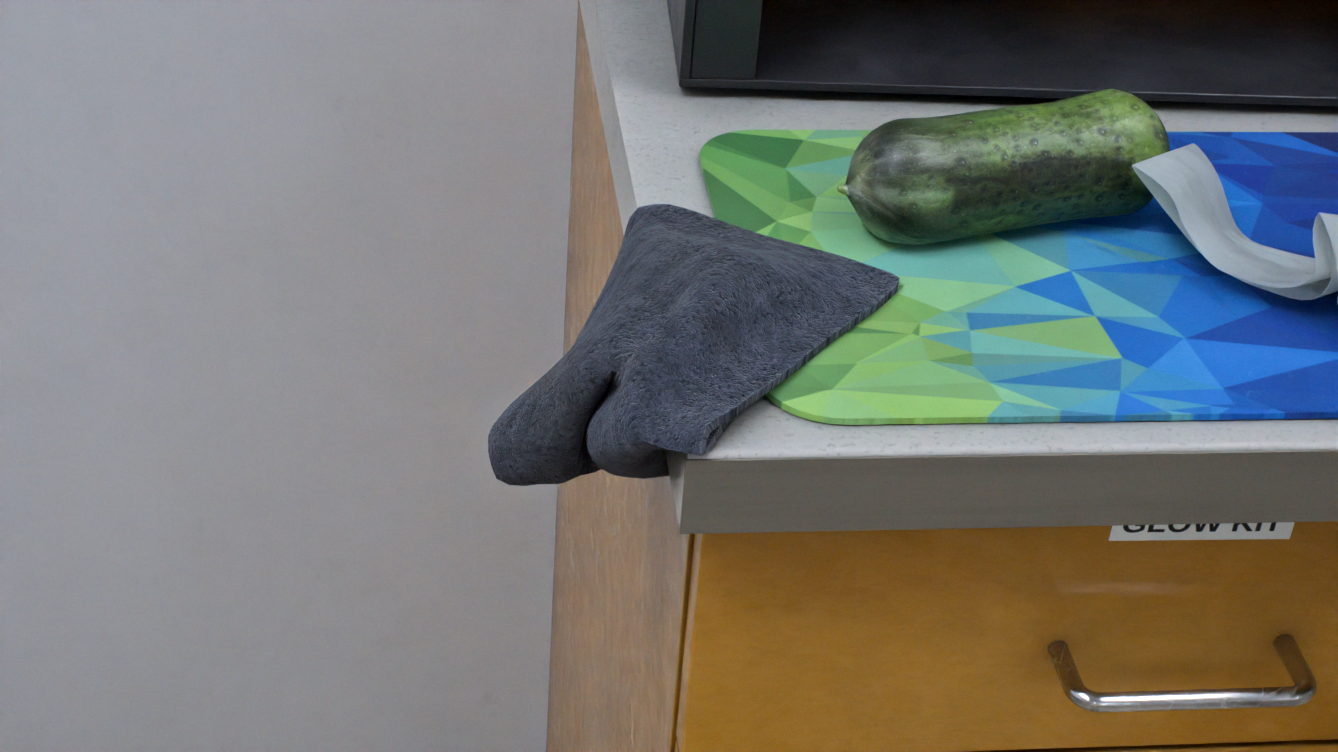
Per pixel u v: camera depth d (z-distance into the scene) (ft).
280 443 4.870
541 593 5.220
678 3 3.248
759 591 2.710
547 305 4.729
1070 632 2.813
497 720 5.455
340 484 4.957
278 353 4.725
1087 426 2.530
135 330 4.650
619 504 3.592
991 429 2.512
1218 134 3.205
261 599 5.134
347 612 5.188
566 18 4.327
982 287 2.772
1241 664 2.883
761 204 2.928
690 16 3.142
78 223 4.480
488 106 4.425
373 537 5.060
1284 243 2.925
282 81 4.340
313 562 5.084
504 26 4.323
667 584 2.952
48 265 4.531
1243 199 3.029
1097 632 2.818
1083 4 3.540
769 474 2.459
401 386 4.814
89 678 5.220
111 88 4.307
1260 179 3.086
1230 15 3.539
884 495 2.497
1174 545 2.742
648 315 2.620
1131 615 2.807
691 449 2.419
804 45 3.330
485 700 5.409
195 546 5.017
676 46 3.269
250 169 4.450
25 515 4.910
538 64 4.381
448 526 5.065
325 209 4.525
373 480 4.961
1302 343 2.701
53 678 5.208
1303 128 3.267
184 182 4.450
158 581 5.066
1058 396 2.561
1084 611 2.793
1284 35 3.481
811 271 2.702
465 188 4.533
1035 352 2.643
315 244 4.573
